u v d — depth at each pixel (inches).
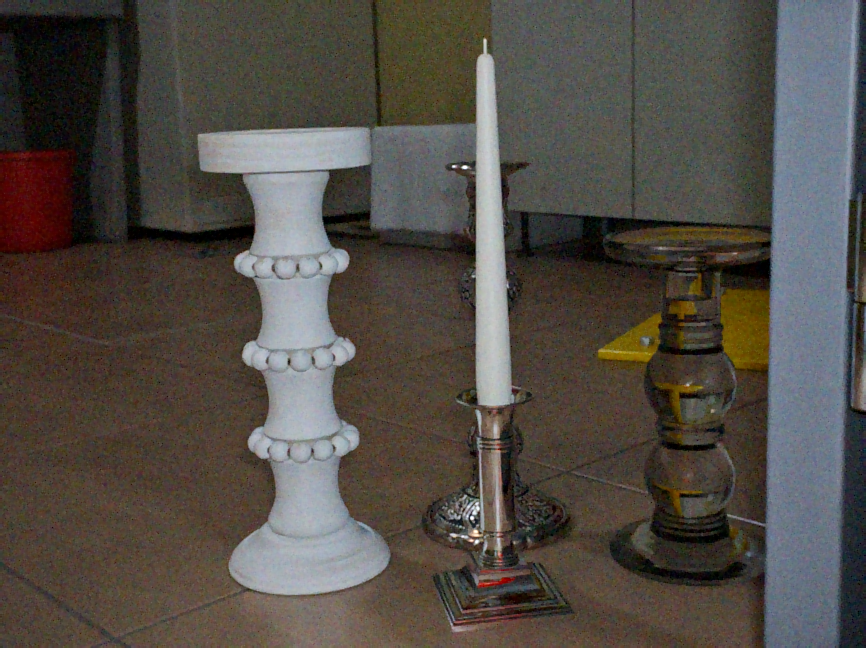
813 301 19.69
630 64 83.09
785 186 19.64
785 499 20.64
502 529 30.36
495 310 29.31
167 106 111.56
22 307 80.45
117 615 31.20
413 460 43.42
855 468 20.46
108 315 76.14
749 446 43.63
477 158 28.86
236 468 43.28
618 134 84.84
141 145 116.45
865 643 21.88
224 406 52.19
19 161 108.55
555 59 88.14
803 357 19.97
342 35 121.70
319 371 32.20
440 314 72.17
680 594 31.17
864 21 18.68
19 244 110.67
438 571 33.23
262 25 114.91
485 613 29.73
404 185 103.38
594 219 106.50
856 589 21.13
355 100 123.87
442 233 100.51
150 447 46.37
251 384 56.29
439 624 29.91
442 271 89.80
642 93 82.71
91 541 36.58
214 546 35.75
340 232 114.92
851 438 20.13
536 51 89.41
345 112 123.15
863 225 18.56
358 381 55.85
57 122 121.00
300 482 32.78
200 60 110.68
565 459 42.87
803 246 19.63
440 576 32.12
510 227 34.45
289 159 29.64
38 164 109.35
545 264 91.47
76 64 115.83
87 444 47.13
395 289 82.33
